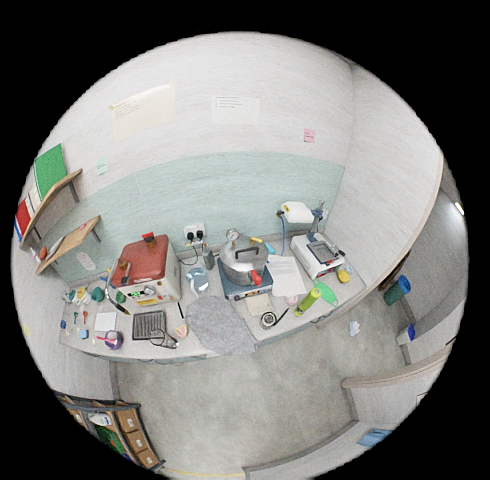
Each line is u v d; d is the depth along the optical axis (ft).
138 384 2.773
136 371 3.116
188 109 1.007
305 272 2.658
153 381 3.020
